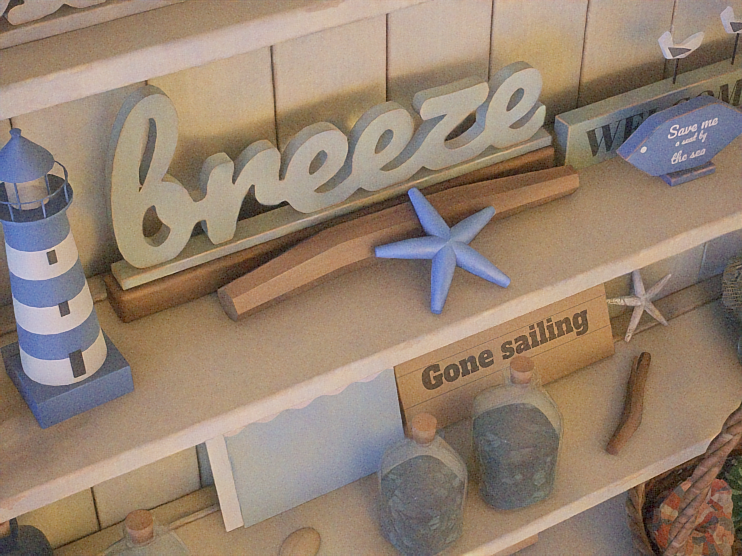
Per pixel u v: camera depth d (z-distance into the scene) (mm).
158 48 714
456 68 1108
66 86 697
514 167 1104
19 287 853
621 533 1519
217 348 963
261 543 1190
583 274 1030
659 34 1214
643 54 1219
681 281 1466
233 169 965
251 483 1190
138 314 982
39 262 837
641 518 1395
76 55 706
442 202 1041
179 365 949
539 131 1120
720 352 1389
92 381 900
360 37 1036
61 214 834
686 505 1256
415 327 980
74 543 1191
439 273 994
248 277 978
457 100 1042
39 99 694
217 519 1213
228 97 1003
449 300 1005
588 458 1270
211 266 995
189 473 1225
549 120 1204
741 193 1114
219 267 997
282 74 1017
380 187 1053
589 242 1061
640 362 1356
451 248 1003
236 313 970
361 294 1011
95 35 724
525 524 1206
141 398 922
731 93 1191
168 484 1219
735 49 1174
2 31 707
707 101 1096
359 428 1230
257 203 1079
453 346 1287
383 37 1048
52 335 872
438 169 1075
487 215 1033
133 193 930
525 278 1025
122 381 916
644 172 1140
